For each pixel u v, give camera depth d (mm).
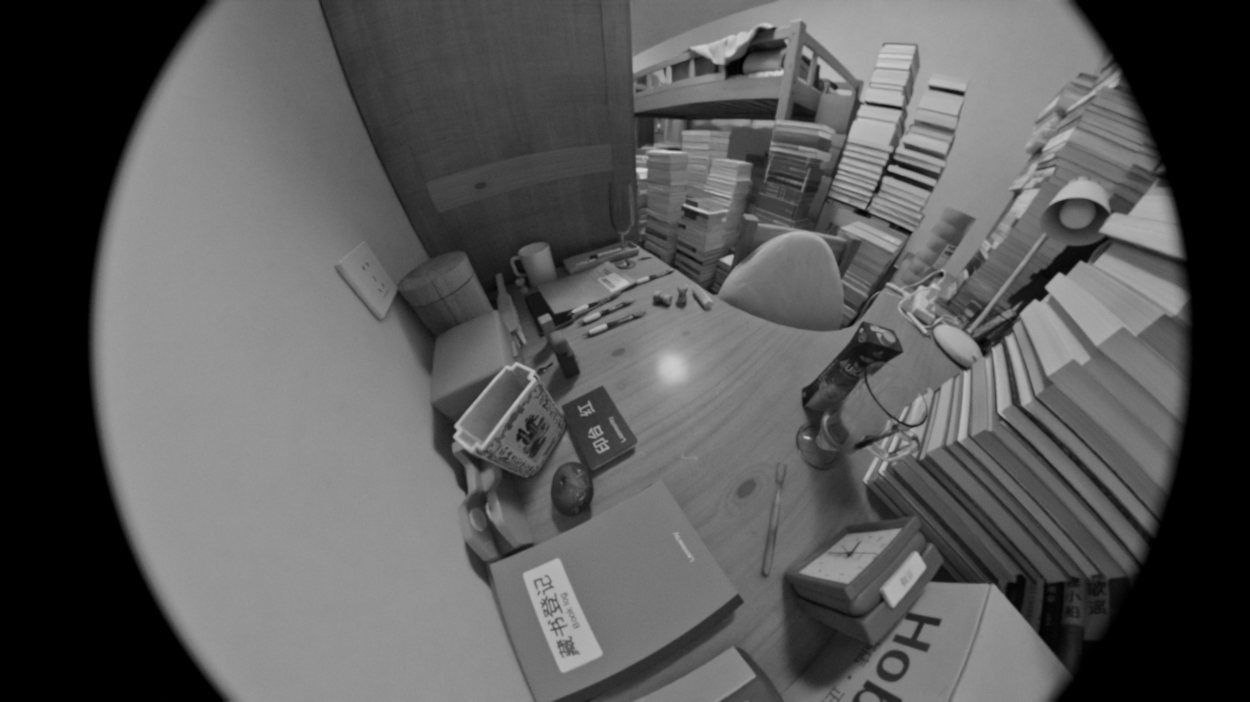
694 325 437
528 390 209
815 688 76
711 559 171
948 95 329
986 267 347
